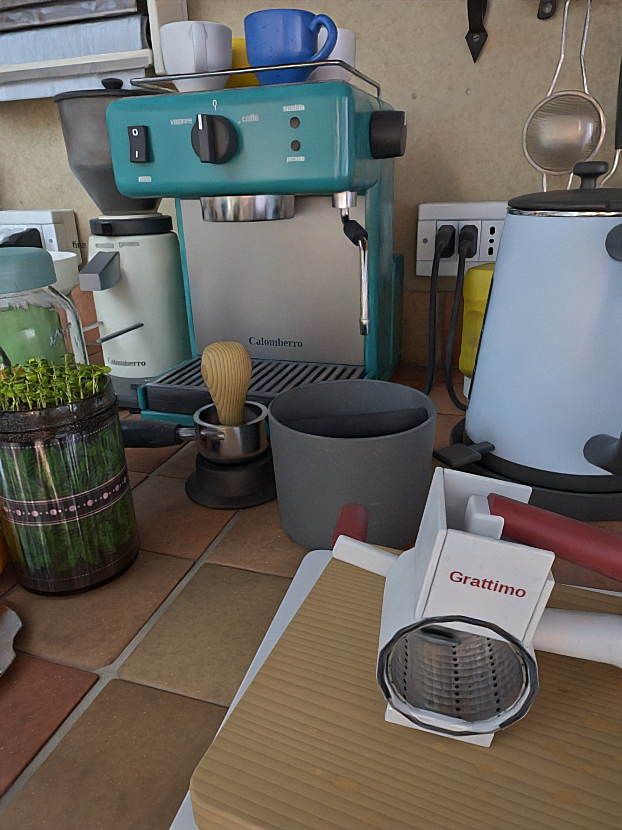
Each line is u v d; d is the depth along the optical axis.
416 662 0.255
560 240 0.390
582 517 0.422
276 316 0.619
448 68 0.663
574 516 0.423
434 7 0.646
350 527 0.272
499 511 0.211
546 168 0.668
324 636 0.289
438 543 0.199
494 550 0.196
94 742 0.269
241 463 0.482
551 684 0.258
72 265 0.702
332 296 0.592
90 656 0.318
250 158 0.469
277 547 0.408
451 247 0.662
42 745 0.270
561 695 0.252
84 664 0.314
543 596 0.200
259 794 0.216
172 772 0.254
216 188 0.489
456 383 0.718
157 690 0.296
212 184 0.488
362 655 0.277
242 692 0.281
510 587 0.200
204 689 0.295
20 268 0.380
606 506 0.417
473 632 0.210
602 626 0.224
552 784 0.216
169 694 0.293
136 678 0.304
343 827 0.204
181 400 0.569
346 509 0.288
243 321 0.634
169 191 0.504
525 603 0.202
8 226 0.865
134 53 0.686
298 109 0.444
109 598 0.363
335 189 0.462
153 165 0.497
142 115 0.484
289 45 0.464
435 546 0.200
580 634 0.223
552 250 0.395
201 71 0.491
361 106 0.462
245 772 0.224
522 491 0.235
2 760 0.262
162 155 0.491
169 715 0.282
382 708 0.249
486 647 0.260
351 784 0.218
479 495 0.239
